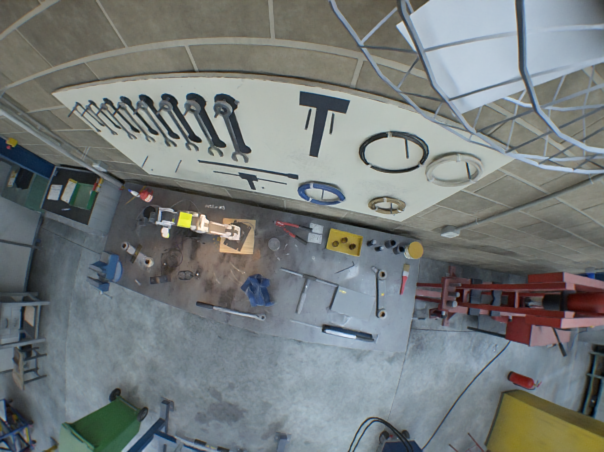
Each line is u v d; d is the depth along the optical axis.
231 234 1.221
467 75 0.128
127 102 0.544
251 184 1.100
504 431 1.436
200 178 1.151
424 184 0.716
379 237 1.409
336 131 0.569
